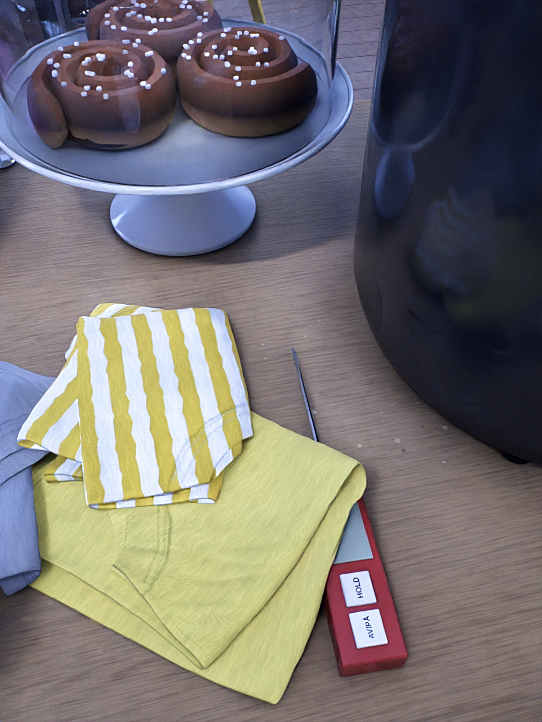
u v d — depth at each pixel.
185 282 0.566
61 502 0.420
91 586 0.384
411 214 0.400
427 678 0.361
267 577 0.375
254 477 0.430
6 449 0.427
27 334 0.525
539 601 0.390
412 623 0.381
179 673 0.362
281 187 0.658
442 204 0.370
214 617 0.363
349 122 0.740
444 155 0.354
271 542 0.391
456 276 0.383
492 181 0.334
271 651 0.358
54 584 0.390
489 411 0.420
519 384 0.394
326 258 0.589
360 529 0.398
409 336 0.445
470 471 0.447
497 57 0.302
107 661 0.365
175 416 0.439
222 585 0.382
